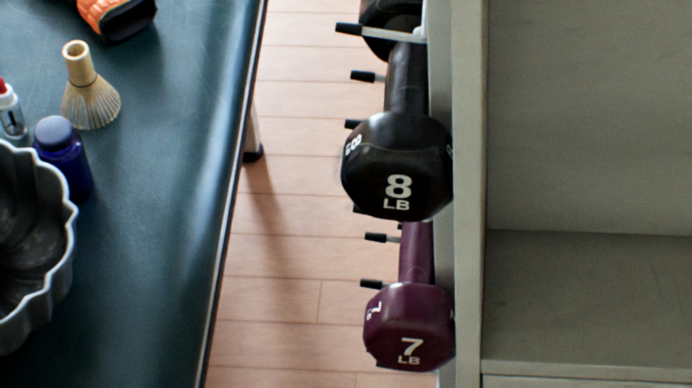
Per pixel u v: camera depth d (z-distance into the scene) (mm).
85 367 1612
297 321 2241
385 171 1168
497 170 1265
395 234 2325
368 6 1274
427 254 1401
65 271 1596
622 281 1285
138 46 1889
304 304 2258
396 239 1449
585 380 1256
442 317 1336
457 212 1098
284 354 2209
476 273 1153
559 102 1195
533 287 1286
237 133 1839
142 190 1752
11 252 1695
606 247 1306
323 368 2191
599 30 1131
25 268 1681
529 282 1290
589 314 1267
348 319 2238
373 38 1289
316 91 2508
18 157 1674
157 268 1684
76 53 1777
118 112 1827
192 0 1929
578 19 1125
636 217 1297
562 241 1313
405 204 1197
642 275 1287
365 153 1163
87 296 1666
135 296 1662
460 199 1086
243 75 1886
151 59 1875
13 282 1665
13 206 1723
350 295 2263
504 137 1233
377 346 1356
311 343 2217
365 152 1163
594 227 1312
